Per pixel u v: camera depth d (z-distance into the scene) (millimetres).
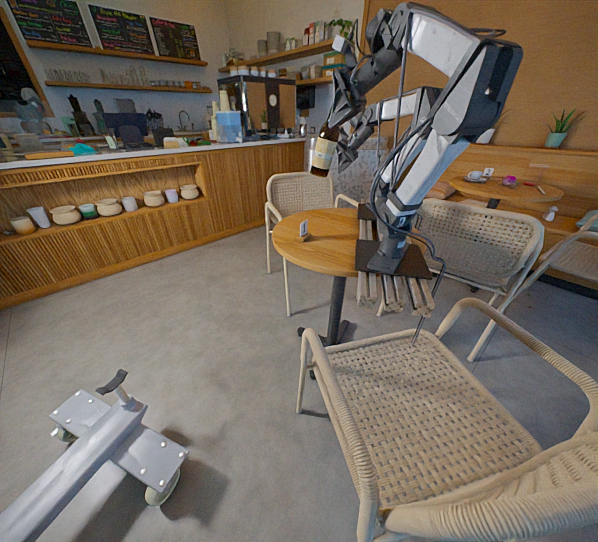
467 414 669
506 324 651
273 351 1378
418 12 432
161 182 2196
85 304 1736
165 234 2218
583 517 240
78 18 3069
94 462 781
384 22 529
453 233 1151
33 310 1686
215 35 4102
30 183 1531
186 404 1129
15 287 1695
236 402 1135
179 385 1209
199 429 1039
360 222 1011
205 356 1353
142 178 2086
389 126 2832
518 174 2070
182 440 1004
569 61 1754
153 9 3492
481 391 714
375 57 562
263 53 3498
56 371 1281
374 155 2156
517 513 242
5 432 1035
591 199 1826
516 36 1890
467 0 2008
